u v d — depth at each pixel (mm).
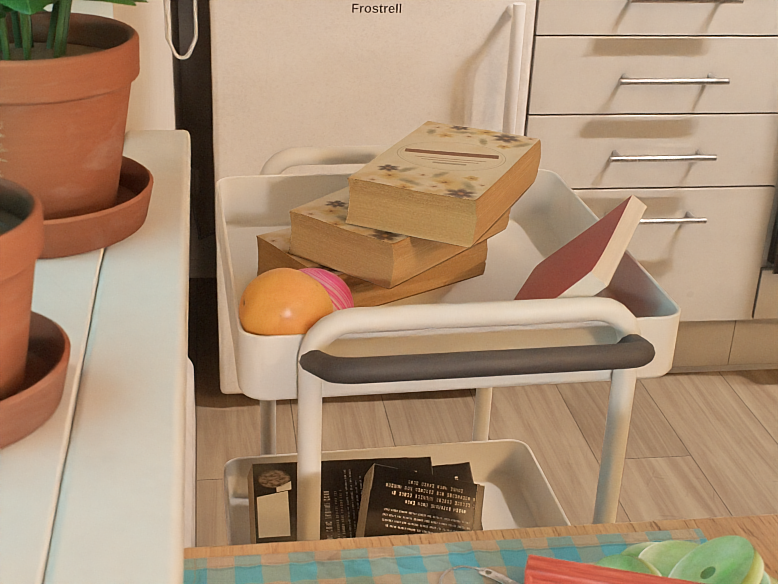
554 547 700
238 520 1255
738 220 2249
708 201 2222
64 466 447
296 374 852
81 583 379
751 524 730
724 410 2321
